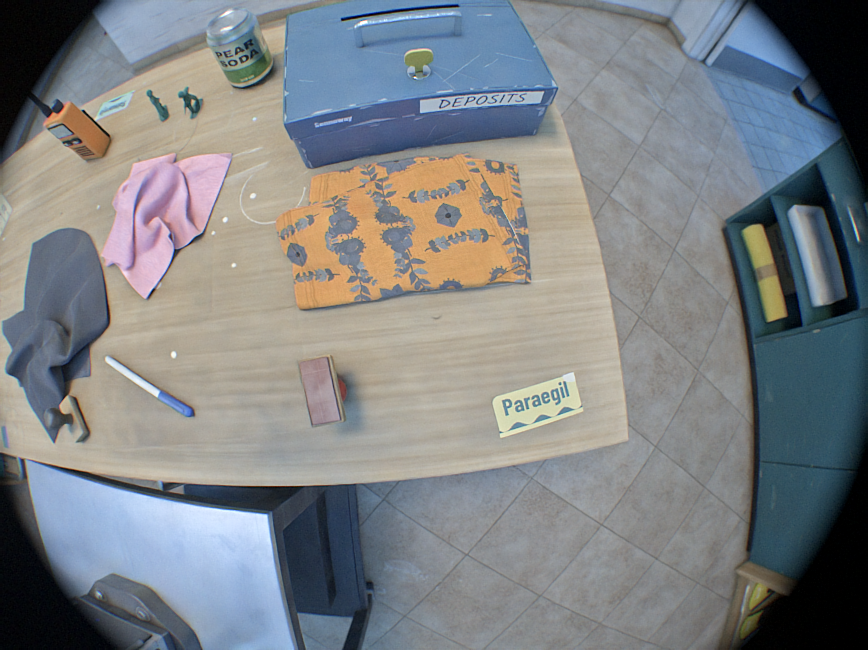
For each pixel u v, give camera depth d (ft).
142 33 4.328
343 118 1.149
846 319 2.345
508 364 1.286
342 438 1.241
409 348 1.292
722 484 4.026
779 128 5.112
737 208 4.705
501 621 3.763
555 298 1.323
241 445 1.230
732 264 4.512
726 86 5.203
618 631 3.679
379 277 1.251
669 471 4.080
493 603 3.814
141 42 4.526
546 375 1.280
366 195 1.355
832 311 3.075
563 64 5.055
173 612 1.275
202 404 1.250
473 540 3.964
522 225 1.333
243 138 1.427
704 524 3.934
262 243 1.348
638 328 4.376
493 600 3.822
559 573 3.878
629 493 4.043
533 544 3.951
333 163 1.403
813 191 3.065
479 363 1.286
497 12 1.203
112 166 1.422
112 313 1.300
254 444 1.232
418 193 1.349
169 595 1.307
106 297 1.312
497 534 3.976
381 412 1.257
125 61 5.242
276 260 1.338
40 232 1.370
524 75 1.139
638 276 4.483
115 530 1.354
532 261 1.344
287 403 1.257
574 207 1.382
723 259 4.552
